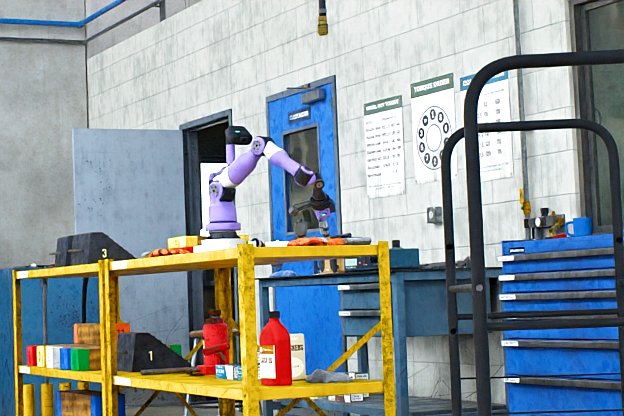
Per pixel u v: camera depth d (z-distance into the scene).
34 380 7.963
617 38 6.343
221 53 10.140
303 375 4.518
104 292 5.271
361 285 6.903
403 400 6.617
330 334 8.612
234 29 9.940
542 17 6.731
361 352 8.192
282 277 7.685
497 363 7.041
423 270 6.721
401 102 7.892
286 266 9.160
